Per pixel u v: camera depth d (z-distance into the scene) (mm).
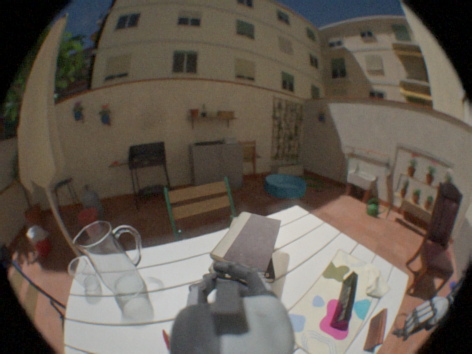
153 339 166
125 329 162
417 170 1211
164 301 275
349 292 225
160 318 225
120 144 1916
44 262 484
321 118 2807
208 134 2595
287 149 3618
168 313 244
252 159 3188
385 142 1765
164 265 392
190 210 854
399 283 201
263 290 98
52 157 357
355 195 2478
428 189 1001
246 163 3190
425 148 978
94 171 1791
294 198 2410
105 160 1854
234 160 2512
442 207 377
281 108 3038
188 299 111
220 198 958
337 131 2734
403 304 351
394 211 1719
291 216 676
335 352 116
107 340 106
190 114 2316
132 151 1966
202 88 2228
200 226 1708
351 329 156
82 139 1505
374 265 317
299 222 626
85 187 1369
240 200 2375
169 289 314
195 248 481
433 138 763
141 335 164
